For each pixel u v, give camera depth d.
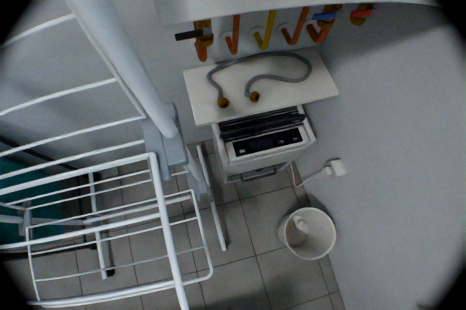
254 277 1.071
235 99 0.644
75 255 1.064
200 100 0.639
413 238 0.534
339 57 0.659
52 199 0.894
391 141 0.547
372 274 0.752
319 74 0.682
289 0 0.185
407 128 0.488
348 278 0.943
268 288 1.056
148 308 1.006
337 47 0.654
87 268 1.048
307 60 0.683
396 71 0.474
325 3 0.196
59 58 0.496
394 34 0.446
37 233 0.748
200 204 1.171
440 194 0.434
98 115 0.776
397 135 0.523
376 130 0.592
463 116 0.347
